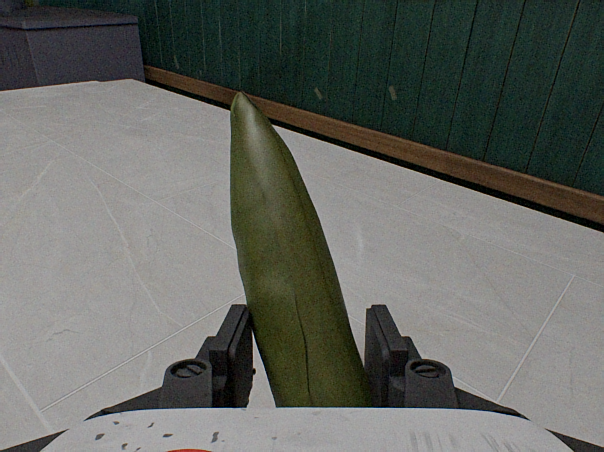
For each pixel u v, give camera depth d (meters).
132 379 0.211
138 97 0.685
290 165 0.168
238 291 0.275
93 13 1.458
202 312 0.256
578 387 0.223
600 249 0.348
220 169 0.448
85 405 0.197
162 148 0.492
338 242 0.335
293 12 1.131
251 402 0.204
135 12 1.611
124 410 0.105
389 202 0.402
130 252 0.306
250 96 1.328
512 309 0.275
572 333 0.259
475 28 0.852
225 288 0.277
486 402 0.111
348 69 1.078
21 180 0.398
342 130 1.135
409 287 0.289
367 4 0.986
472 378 0.224
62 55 1.267
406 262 0.315
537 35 0.786
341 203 0.394
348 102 1.112
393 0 0.942
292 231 0.153
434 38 0.911
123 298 0.263
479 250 0.336
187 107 0.650
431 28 0.909
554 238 0.360
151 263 0.296
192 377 0.111
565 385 0.223
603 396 0.218
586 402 0.215
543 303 0.282
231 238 0.331
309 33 1.120
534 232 0.367
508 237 0.357
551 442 0.077
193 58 1.474
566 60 0.770
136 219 0.348
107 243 0.315
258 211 0.157
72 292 0.265
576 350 0.246
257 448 0.072
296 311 0.143
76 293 0.265
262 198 0.157
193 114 0.619
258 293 0.148
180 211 0.364
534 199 0.871
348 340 0.146
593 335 0.258
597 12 0.718
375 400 0.136
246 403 0.141
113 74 1.436
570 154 0.816
